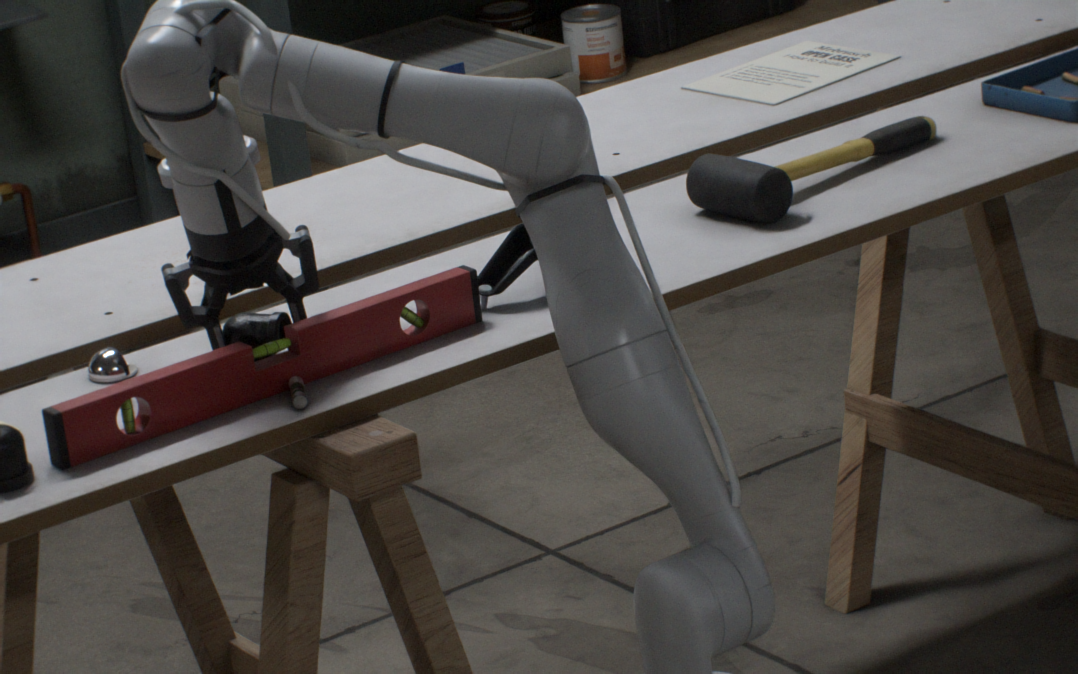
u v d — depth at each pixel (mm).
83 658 4171
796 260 3110
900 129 3345
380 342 2938
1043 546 4173
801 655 3950
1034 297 5047
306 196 3438
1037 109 3417
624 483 4521
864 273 3977
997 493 4348
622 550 4304
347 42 5838
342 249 3253
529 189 2751
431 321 2968
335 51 2714
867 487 4017
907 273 5216
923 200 3199
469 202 3356
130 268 3269
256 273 2875
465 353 2928
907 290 5141
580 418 4772
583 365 2697
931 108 3492
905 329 4976
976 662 3882
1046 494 3745
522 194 2756
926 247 5326
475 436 4750
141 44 2699
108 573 4422
